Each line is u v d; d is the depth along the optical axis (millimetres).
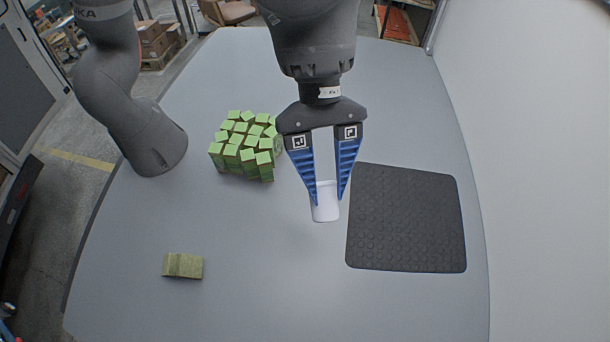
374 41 1207
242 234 635
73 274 526
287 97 927
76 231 1335
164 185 711
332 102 294
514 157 529
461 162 770
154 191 699
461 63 849
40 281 1069
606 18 155
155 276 557
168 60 2467
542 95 412
